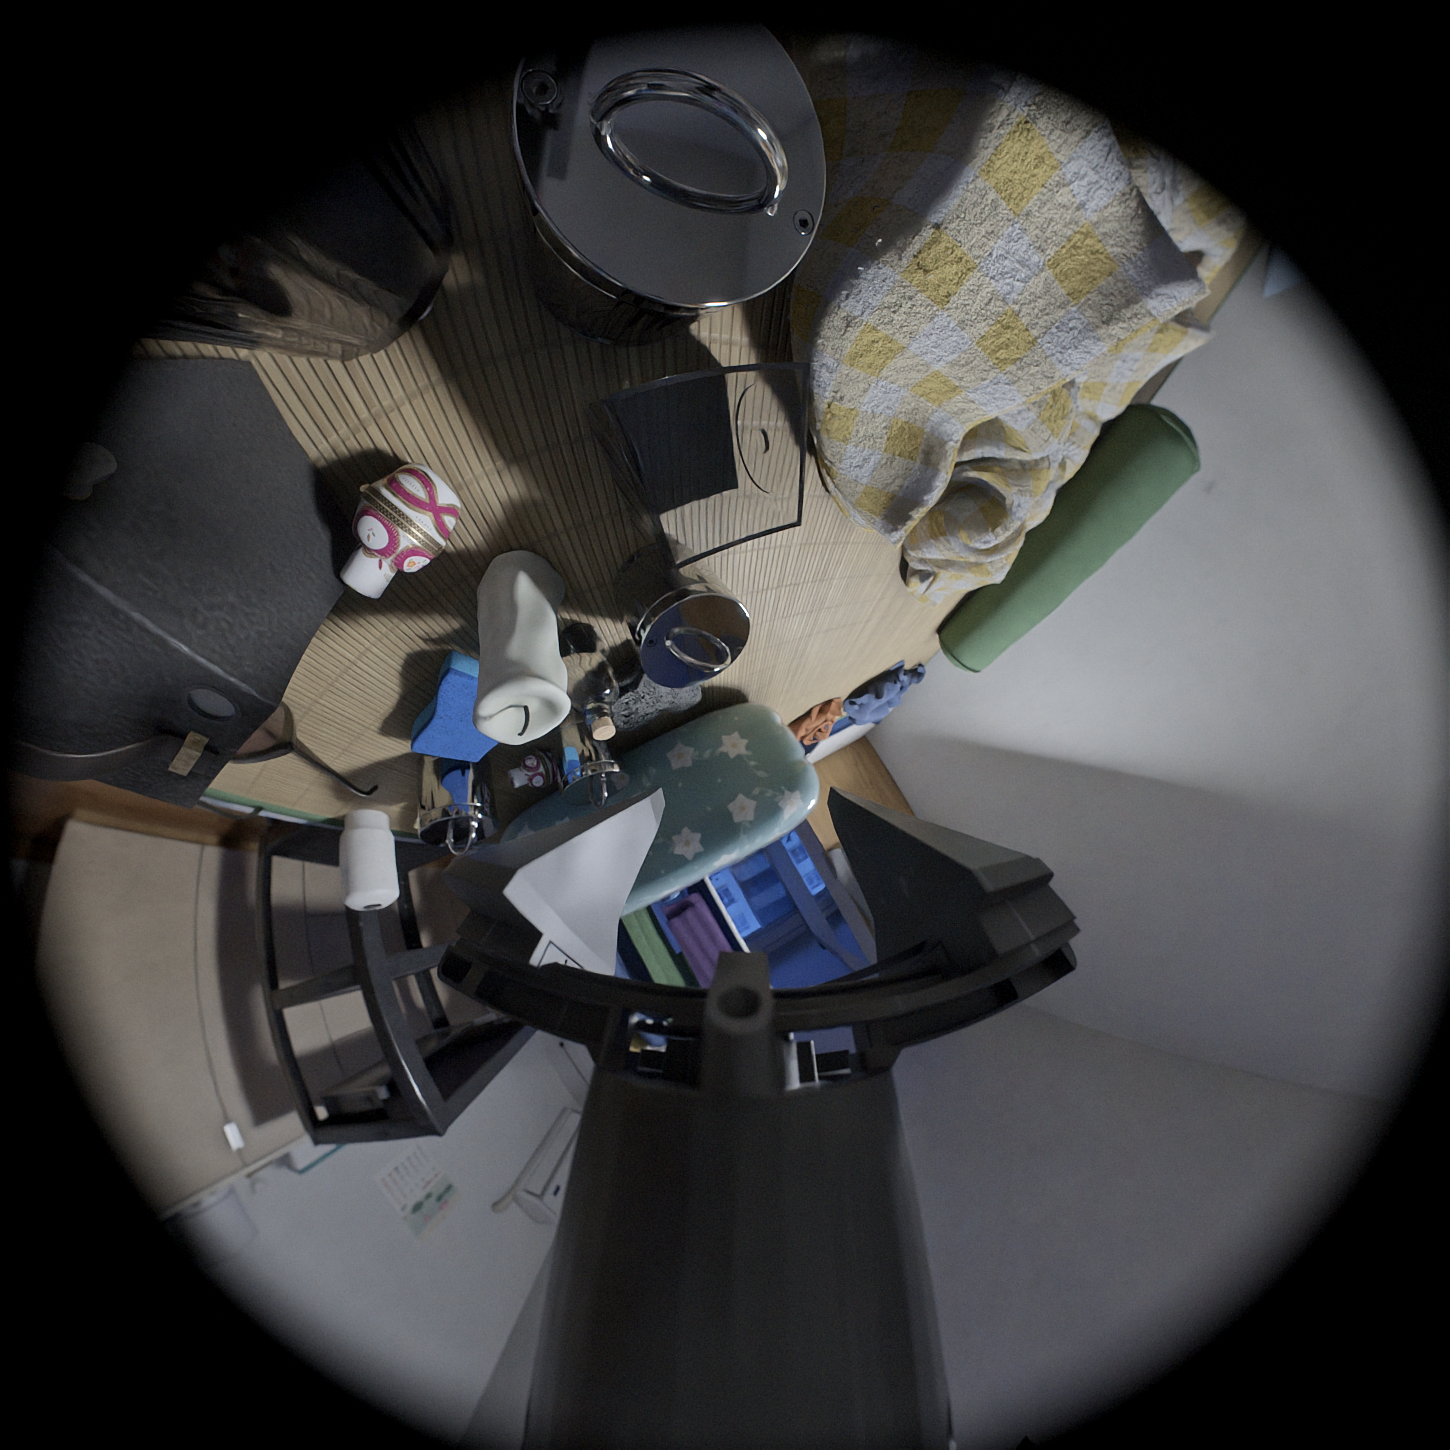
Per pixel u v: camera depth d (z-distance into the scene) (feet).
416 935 1.822
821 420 0.246
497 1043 1.477
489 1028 1.651
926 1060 2.789
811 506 0.519
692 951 2.988
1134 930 0.956
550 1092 2.894
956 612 1.610
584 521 0.344
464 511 0.198
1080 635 1.174
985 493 0.329
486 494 0.201
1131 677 0.879
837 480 0.375
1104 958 1.253
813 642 1.186
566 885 0.178
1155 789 0.839
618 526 0.389
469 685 0.405
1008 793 2.462
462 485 0.164
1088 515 0.450
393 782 0.465
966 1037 2.726
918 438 0.239
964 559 0.507
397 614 0.231
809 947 10.278
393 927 1.814
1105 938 1.286
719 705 1.309
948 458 0.251
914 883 0.187
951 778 3.287
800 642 1.136
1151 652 0.664
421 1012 1.486
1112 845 1.282
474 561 0.276
